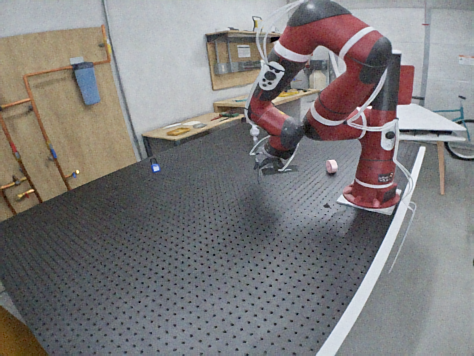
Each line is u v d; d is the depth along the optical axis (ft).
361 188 3.061
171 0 5.865
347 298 1.920
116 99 5.734
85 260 2.507
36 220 3.259
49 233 2.965
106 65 5.251
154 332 1.730
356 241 2.549
